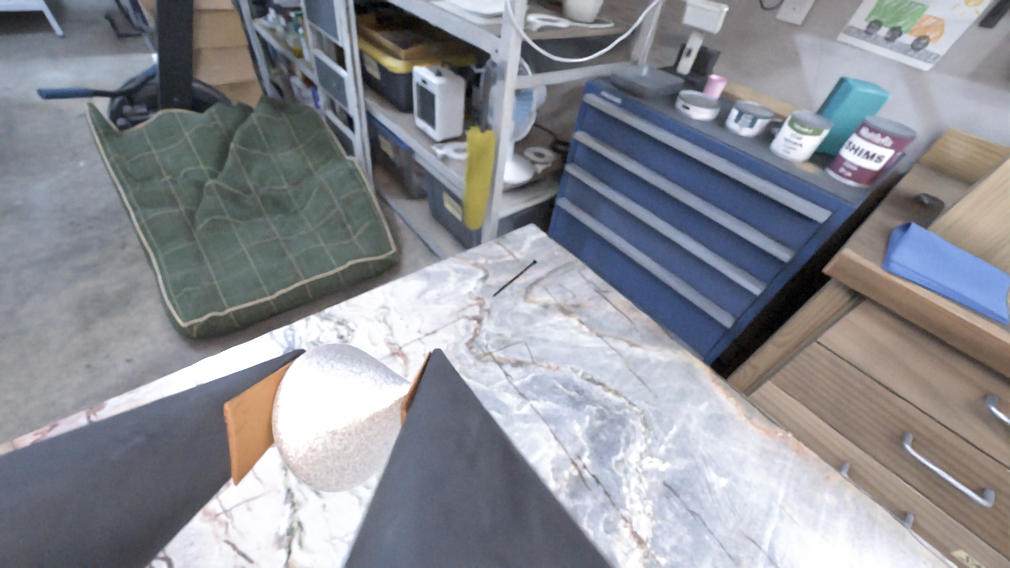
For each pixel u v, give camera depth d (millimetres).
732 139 820
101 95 1431
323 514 365
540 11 1247
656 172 948
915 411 620
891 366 621
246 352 472
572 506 399
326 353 116
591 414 475
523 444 438
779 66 1073
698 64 1092
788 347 755
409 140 1511
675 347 570
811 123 730
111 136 1472
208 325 1274
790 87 1073
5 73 2459
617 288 1197
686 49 1047
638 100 918
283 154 1702
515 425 452
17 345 1231
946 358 565
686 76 1075
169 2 1398
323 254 1508
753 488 437
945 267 571
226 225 1477
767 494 435
